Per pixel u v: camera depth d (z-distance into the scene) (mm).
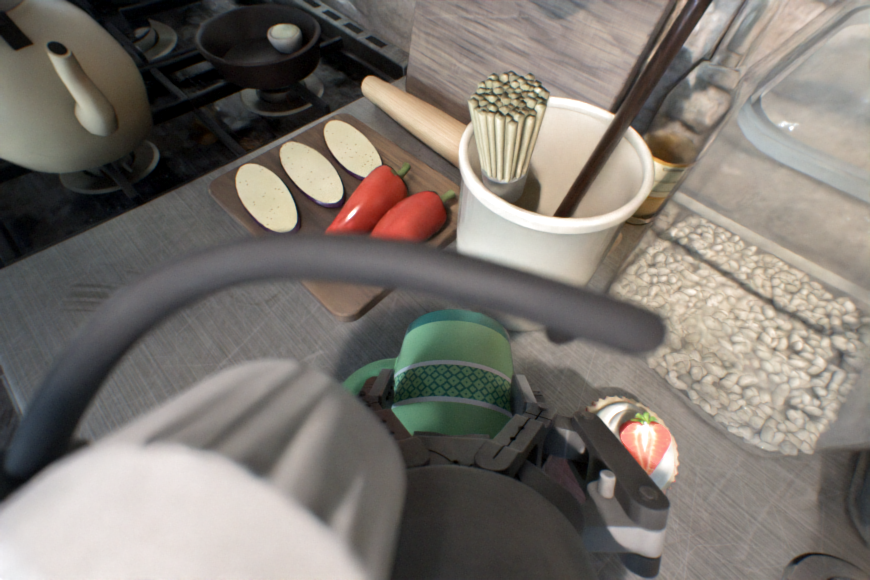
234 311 340
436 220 345
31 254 386
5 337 323
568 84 359
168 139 524
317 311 341
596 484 128
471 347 220
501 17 375
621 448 138
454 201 395
